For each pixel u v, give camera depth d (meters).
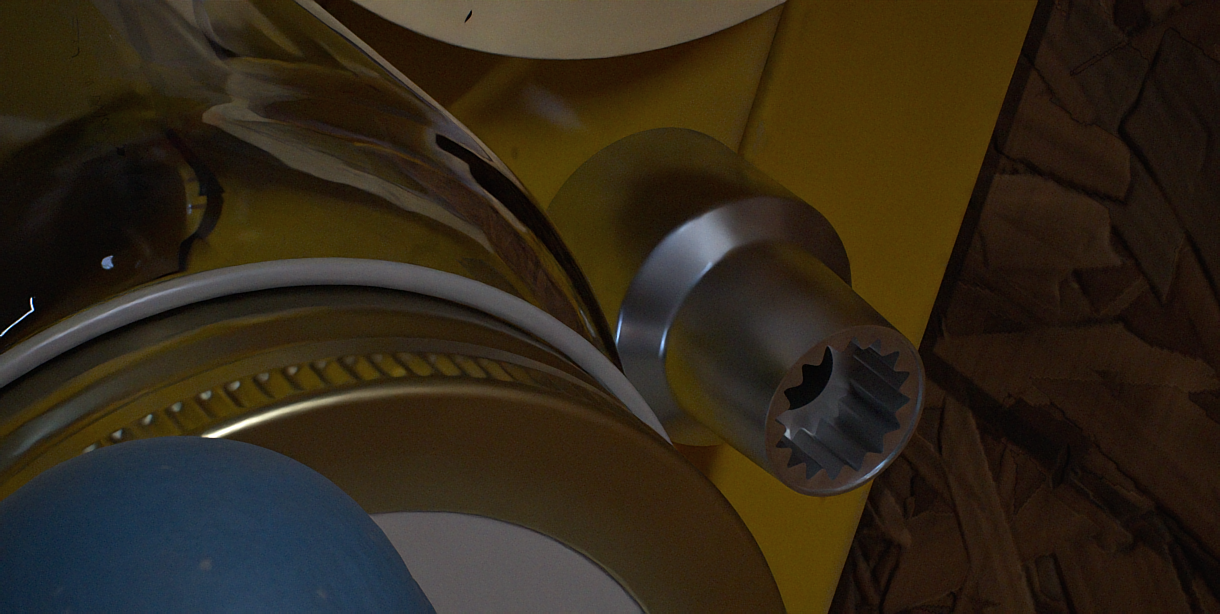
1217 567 0.532
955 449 0.591
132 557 0.103
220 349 0.195
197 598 0.103
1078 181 0.568
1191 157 0.544
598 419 0.200
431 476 0.195
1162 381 0.546
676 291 0.334
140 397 0.192
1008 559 0.576
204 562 0.103
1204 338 0.538
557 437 0.199
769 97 0.360
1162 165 0.550
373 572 0.107
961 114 0.374
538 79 0.343
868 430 0.333
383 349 0.196
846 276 0.347
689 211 0.336
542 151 0.347
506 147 0.345
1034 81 0.580
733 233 0.335
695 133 0.354
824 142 0.366
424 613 0.109
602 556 0.205
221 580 0.103
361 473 0.192
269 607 0.103
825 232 0.343
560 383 0.202
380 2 0.301
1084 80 0.568
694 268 0.334
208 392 0.190
